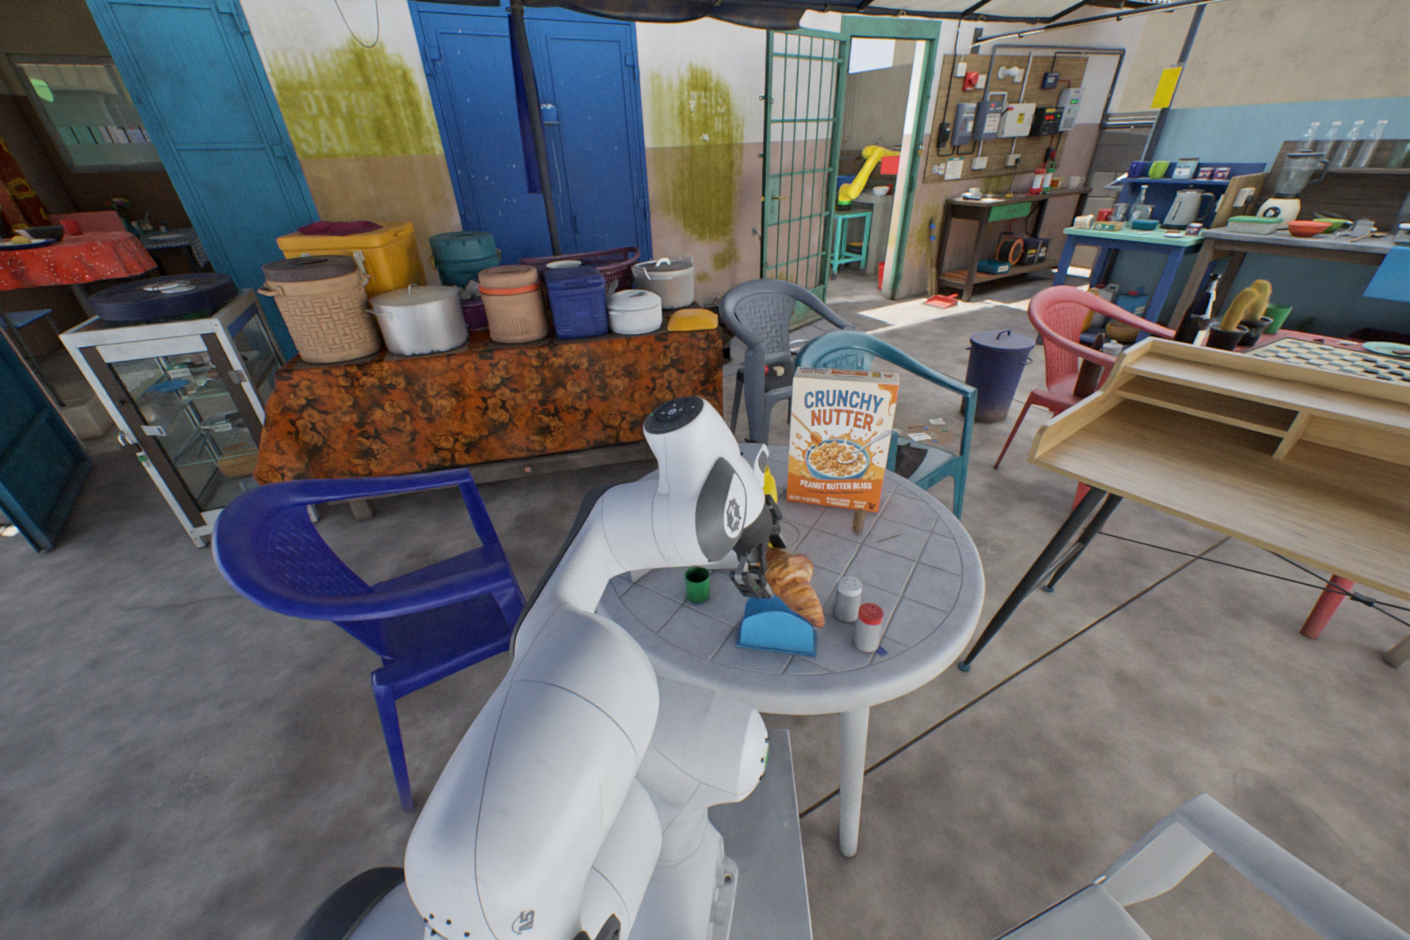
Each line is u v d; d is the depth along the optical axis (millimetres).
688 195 3957
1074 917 834
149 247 4618
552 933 298
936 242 5352
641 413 2542
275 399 2137
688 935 681
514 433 2444
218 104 2666
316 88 2805
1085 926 824
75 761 1556
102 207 5206
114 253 3495
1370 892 1212
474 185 3298
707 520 536
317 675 1774
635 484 593
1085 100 5495
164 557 2315
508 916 278
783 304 2841
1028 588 1502
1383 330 3020
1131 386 1497
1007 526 2323
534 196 3477
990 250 5779
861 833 1329
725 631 948
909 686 875
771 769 930
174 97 2591
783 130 3807
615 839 460
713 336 2443
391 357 2219
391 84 2933
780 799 888
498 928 278
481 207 3363
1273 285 3505
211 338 2045
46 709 1703
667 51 3497
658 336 2383
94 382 1976
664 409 596
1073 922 829
